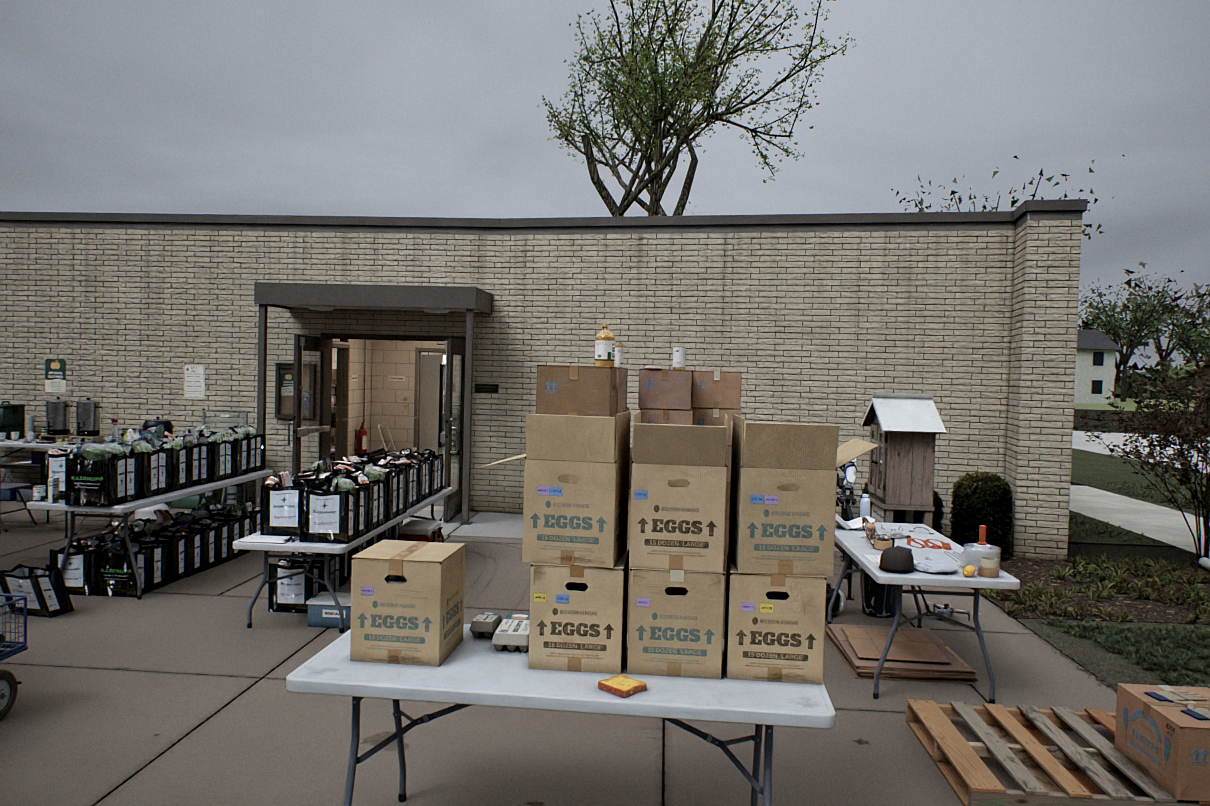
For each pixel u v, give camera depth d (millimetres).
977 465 9781
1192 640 6231
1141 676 5506
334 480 6587
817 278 10129
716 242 10393
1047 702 5028
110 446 7122
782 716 2819
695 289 10467
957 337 9787
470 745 4251
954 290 9781
